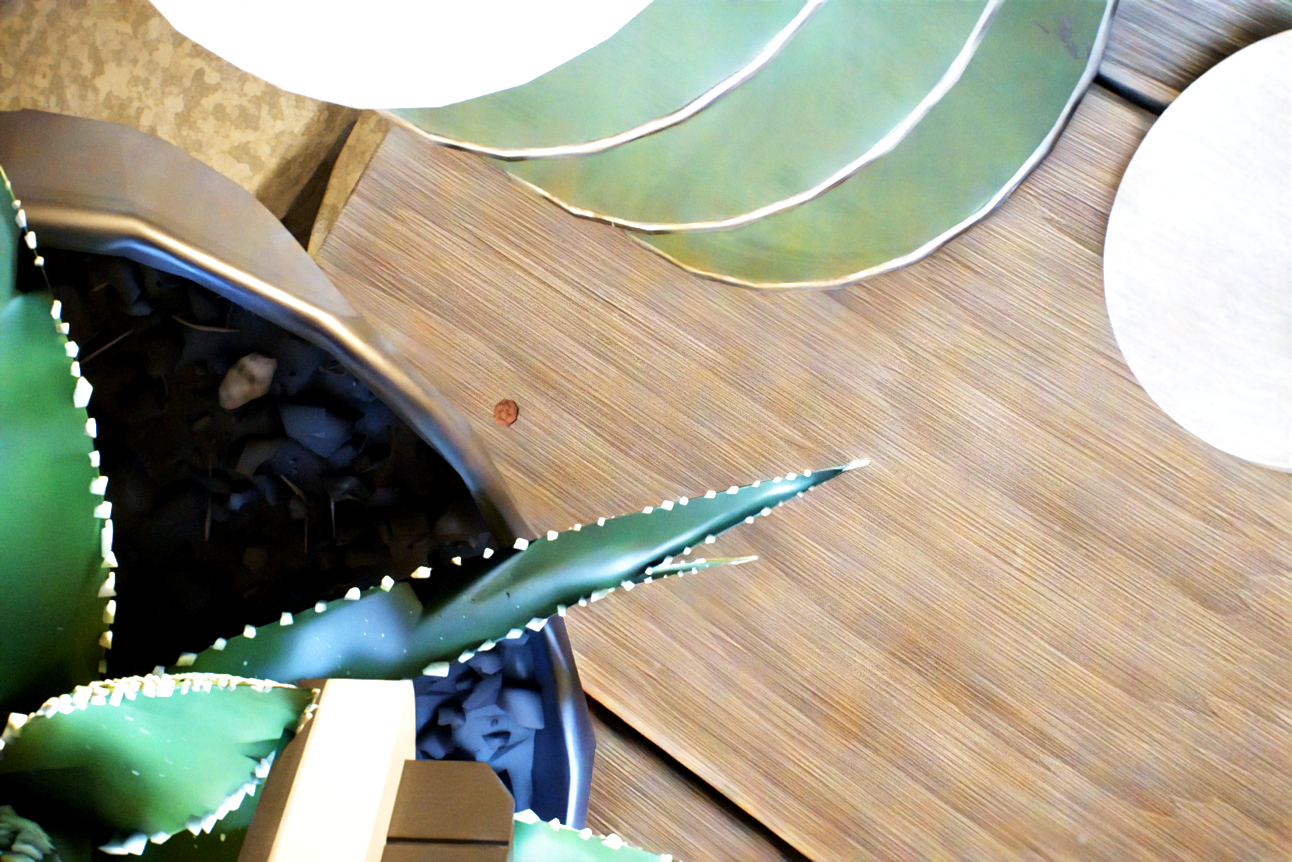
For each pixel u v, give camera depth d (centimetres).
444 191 57.5
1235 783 47.2
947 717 49.9
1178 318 48.3
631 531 17.8
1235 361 47.7
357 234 58.4
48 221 17.3
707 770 52.1
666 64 41.6
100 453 18.7
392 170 58.2
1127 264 49.0
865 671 50.9
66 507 17.2
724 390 53.4
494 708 20.1
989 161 49.7
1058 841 48.5
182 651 19.5
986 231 51.4
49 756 17.7
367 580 19.6
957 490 50.7
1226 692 47.6
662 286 54.5
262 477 19.1
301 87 40.9
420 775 16.1
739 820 51.8
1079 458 49.6
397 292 57.6
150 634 19.4
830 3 42.7
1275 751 47.0
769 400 52.9
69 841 18.4
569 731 19.2
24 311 16.1
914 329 51.7
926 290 51.7
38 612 17.8
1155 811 47.8
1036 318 50.6
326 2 40.1
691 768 52.3
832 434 52.1
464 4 38.9
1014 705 49.4
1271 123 48.2
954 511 50.6
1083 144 50.8
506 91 41.3
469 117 42.7
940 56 46.1
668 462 53.7
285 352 18.9
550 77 41.0
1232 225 48.2
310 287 19.7
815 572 51.7
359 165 115.6
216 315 18.6
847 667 51.1
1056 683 49.1
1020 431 50.3
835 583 51.5
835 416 52.1
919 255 51.4
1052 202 50.8
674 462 53.6
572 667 19.0
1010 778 49.1
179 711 16.3
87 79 121.9
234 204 22.3
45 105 122.9
